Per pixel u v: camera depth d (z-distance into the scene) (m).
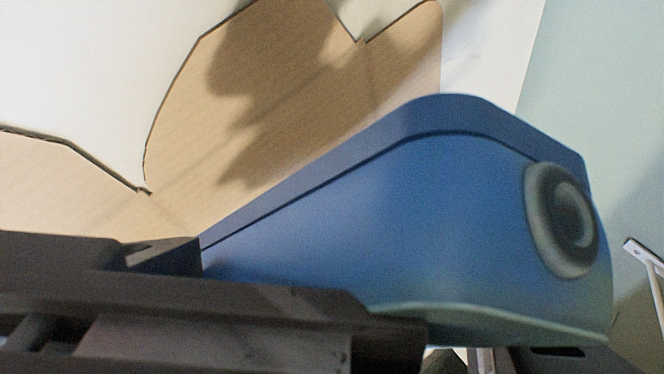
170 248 0.109
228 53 0.212
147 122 0.212
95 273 0.075
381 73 0.302
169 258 0.108
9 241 0.081
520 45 0.421
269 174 0.296
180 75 0.204
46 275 0.074
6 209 0.192
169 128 0.219
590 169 0.523
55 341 0.075
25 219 0.201
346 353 0.066
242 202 0.297
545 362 0.094
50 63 0.168
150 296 0.071
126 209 0.236
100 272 0.075
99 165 0.211
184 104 0.215
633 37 0.374
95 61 0.178
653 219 0.493
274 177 0.302
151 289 0.072
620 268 0.603
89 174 0.207
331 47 0.255
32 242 0.081
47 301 0.070
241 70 0.224
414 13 0.283
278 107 0.259
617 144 0.465
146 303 0.070
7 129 0.173
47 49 0.164
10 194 0.188
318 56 0.253
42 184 0.195
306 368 0.064
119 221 0.238
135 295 0.071
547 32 0.444
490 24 0.359
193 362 0.064
